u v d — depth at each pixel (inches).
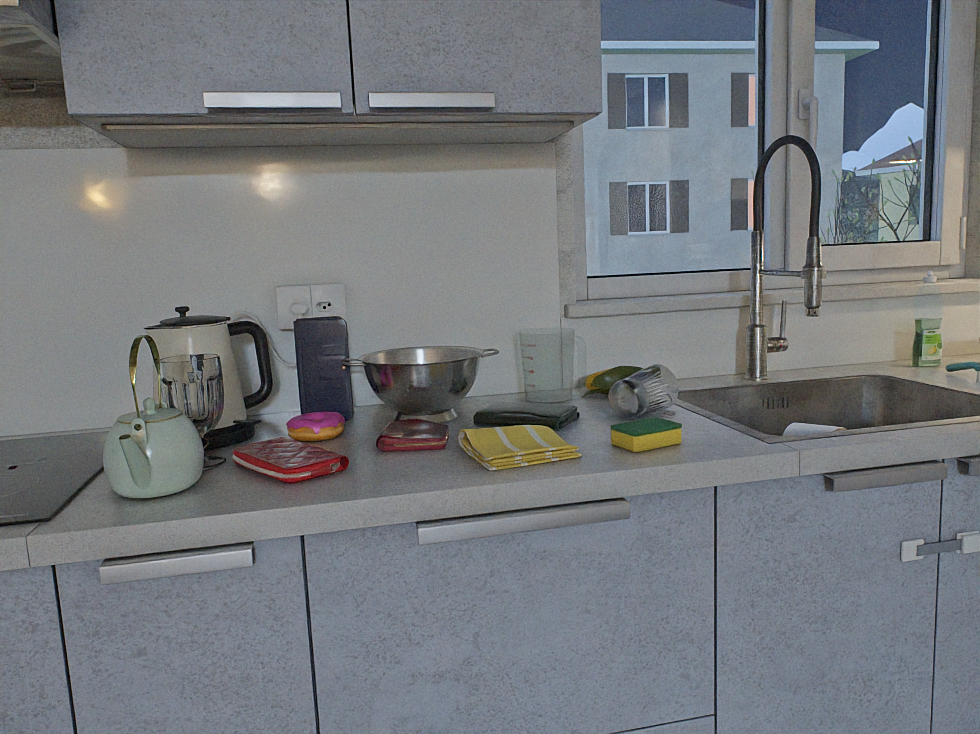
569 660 43.60
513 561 42.01
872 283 75.91
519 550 42.00
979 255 76.24
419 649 41.47
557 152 64.30
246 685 39.61
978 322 75.82
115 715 38.32
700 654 45.49
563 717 44.00
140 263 58.03
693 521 44.18
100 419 58.88
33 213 55.97
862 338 73.09
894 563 47.77
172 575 36.79
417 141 59.92
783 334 67.58
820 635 47.25
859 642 47.98
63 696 37.63
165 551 37.24
